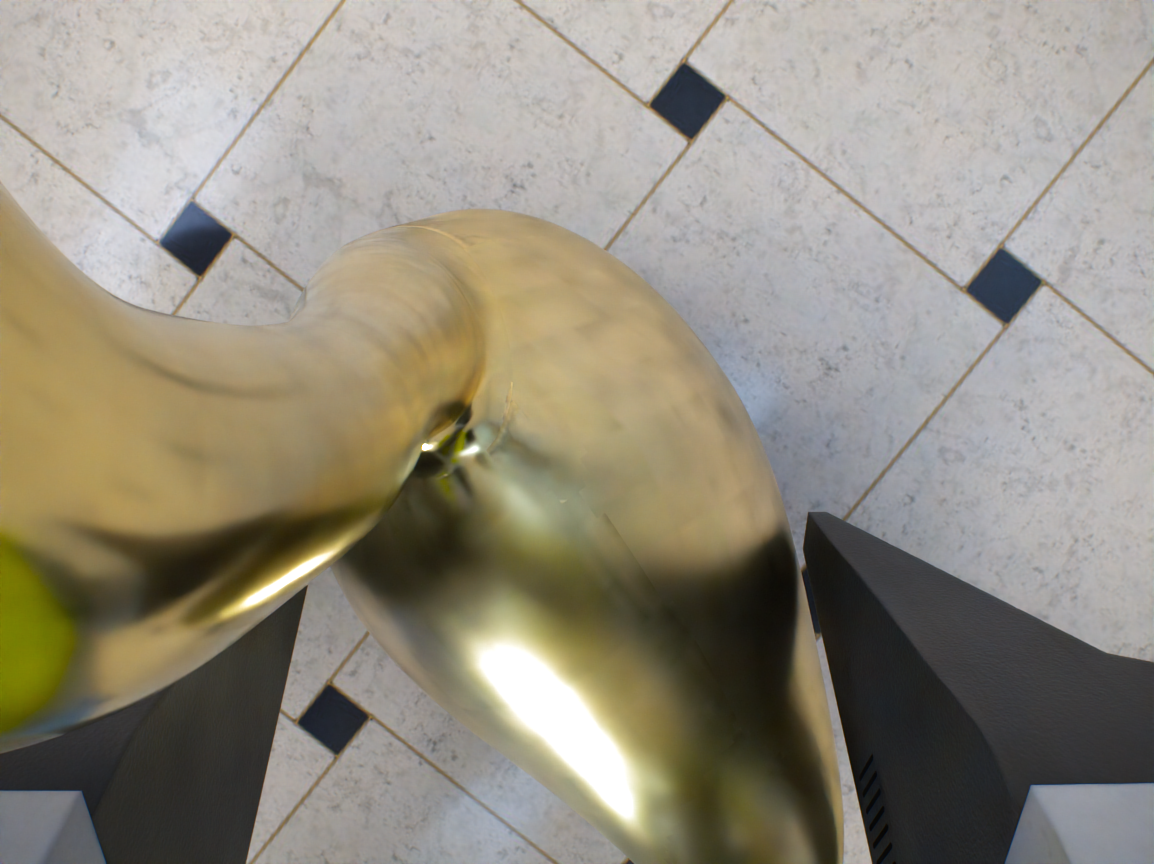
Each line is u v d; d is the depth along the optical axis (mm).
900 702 93
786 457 163
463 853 170
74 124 163
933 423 162
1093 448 162
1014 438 162
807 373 162
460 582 105
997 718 77
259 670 105
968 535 163
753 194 161
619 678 108
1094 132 158
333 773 169
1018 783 71
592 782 115
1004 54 158
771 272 162
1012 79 158
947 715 82
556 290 118
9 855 62
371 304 76
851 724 109
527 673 108
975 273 161
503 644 106
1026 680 83
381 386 54
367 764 169
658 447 108
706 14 159
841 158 160
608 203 162
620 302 122
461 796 169
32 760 72
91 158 164
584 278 123
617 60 160
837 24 159
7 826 64
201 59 162
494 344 106
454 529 104
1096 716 77
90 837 67
